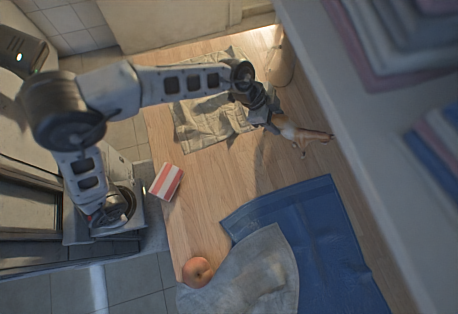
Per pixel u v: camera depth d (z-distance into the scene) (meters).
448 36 0.215
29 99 0.334
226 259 0.646
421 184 0.256
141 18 1.719
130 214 0.771
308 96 0.839
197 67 0.437
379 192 0.253
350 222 0.694
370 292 0.632
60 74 0.356
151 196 1.427
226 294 0.637
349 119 0.282
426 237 0.238
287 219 0.696
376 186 0.255
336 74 0.303
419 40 0.213
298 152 0.770
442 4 0.188
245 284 0.641
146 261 1.459
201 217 0.704
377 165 0.263
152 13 1.711
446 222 0.243
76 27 1.783
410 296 0.634
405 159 0.259
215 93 0.482
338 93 0.294
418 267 0.229
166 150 0.775
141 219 0.768
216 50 0.908
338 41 0.321
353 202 0.717
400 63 0.239
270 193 0.723
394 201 0.250
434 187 0.240
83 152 0.396
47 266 0.642
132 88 0.368
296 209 0.689
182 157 0.766
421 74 0.284
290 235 0.682
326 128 0.798
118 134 1.741
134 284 1.417
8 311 1.374
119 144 1.715
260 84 0.548
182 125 0.795
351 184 0.735
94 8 1.694
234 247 0.649
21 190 0.601
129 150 1.699
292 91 0.847
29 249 0.590
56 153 0.388
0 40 0.489
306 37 0.323
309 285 0.639
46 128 0.327
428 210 0.247
